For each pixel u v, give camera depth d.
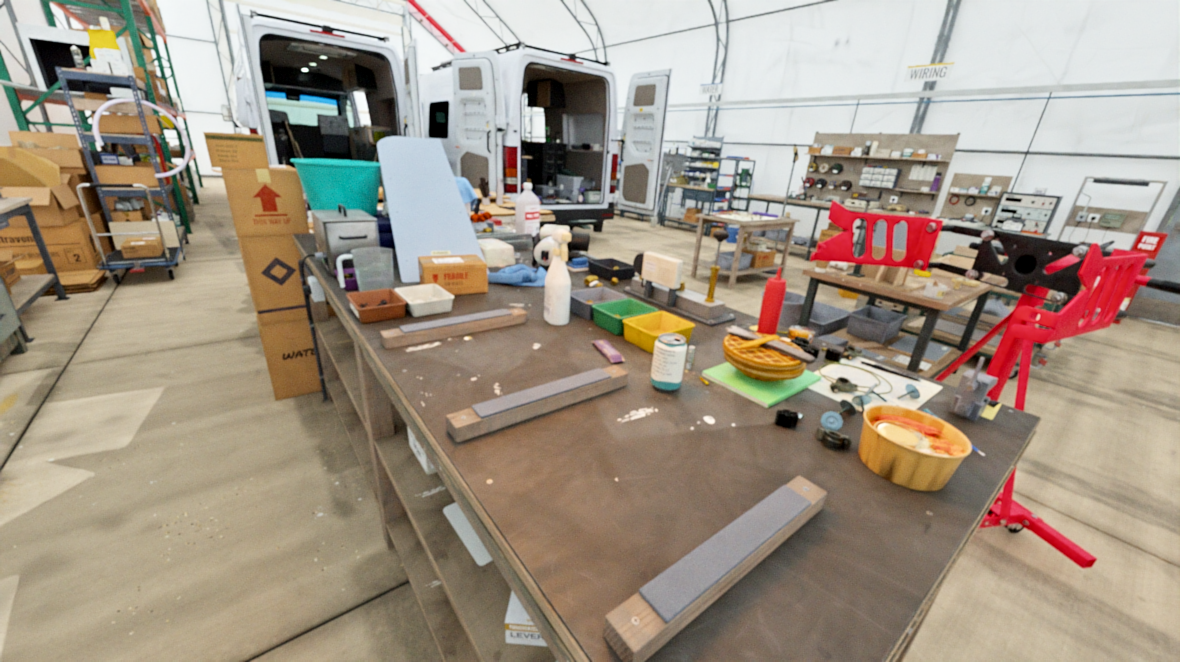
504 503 0.614
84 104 4.074
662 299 1.498
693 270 5.603
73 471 1.850
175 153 8.094
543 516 0.597
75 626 1.285
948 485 0.712
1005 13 5.608
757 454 0.756
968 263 3.178
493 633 0.879
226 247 5.507
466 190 2.483
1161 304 5.022
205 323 3.336
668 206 10.597
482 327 1.178
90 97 4.438
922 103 6.194
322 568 1.513
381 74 6.640
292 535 1.629
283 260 2.239
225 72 12.409
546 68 6.464
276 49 6.066
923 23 6.261
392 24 14.032
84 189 4.326
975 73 5.933
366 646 1.290
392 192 1.892
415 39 5.295
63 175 4.147
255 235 2.142
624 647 0.423
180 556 1.519
